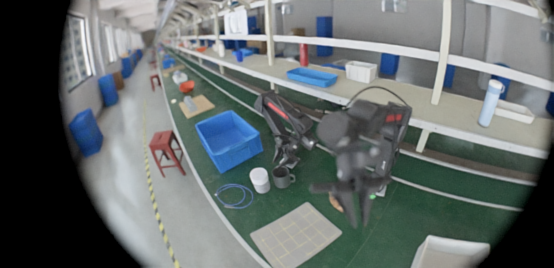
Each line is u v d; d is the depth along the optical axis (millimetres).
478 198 430
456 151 792
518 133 363
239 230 487
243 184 735
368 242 435
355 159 251
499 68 492
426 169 735
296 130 708
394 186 683
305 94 1773
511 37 4446
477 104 683
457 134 527
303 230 514
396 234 440
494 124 486
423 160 804
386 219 521
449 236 335
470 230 305
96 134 1281
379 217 538
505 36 4721
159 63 3872
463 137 508
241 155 875
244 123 1041
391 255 356
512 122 445
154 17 9177
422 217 477
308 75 1246
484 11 5292
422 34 8139
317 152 979
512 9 366
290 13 14185
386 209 569
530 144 270
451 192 541
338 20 11420
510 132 394
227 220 523
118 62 4948
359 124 328
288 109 774
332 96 924
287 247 437
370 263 345
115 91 2972
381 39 9867
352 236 473
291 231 508
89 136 1051
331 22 6697
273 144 1052
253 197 666
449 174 650
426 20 7757
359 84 1065
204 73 2620
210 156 886
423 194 591
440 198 535
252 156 927
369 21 10032
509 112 476
